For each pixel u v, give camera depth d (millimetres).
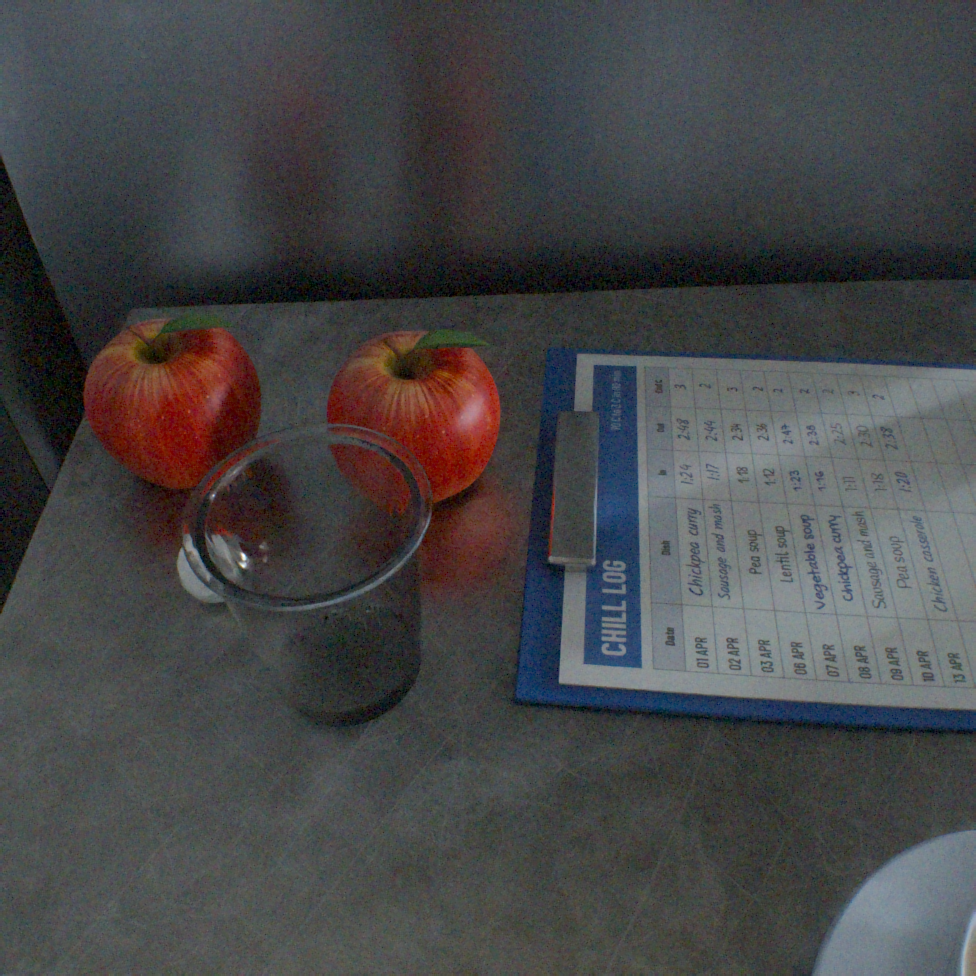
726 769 328
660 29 459
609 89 482
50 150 497
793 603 372
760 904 294
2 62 457
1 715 352
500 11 451
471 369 392
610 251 554
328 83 476
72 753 340
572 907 296
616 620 369
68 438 695
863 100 486
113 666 367
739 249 555
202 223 535
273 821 320
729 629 364
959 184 523
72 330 588
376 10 450
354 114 489
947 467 424
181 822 320
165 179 513
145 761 337
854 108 490
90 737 345
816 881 298
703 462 432
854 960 266
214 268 557
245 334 524
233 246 546
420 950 288
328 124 493
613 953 285
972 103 485
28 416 634
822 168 517
